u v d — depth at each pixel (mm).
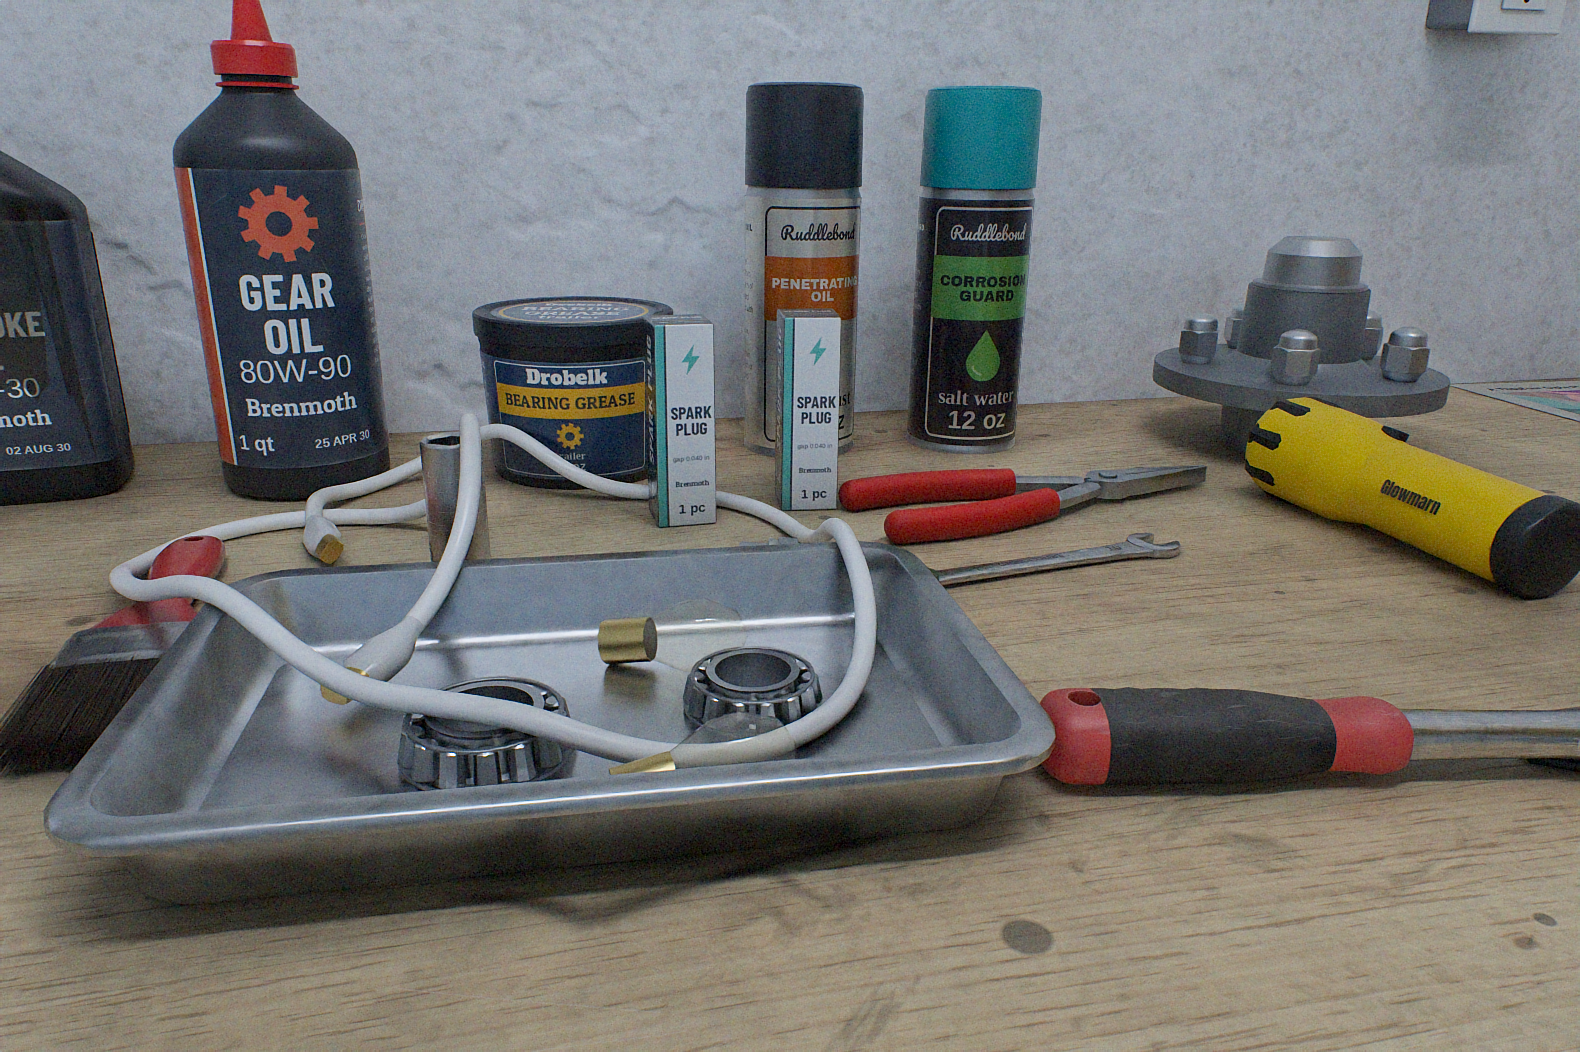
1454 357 862
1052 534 518
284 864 257
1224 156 761
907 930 256
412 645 358
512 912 260
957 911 263
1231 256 787
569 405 555
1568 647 408
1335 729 310
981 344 629
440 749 295
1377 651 402
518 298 676
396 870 264
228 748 320
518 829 264
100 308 551
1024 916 262
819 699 345
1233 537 517
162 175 610
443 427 689
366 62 616
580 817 266
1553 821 302
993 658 324
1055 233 748
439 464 418
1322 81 761
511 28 629
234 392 530
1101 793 312
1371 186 797
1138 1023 230
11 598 431
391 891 267
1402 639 412
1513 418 753
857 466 622
